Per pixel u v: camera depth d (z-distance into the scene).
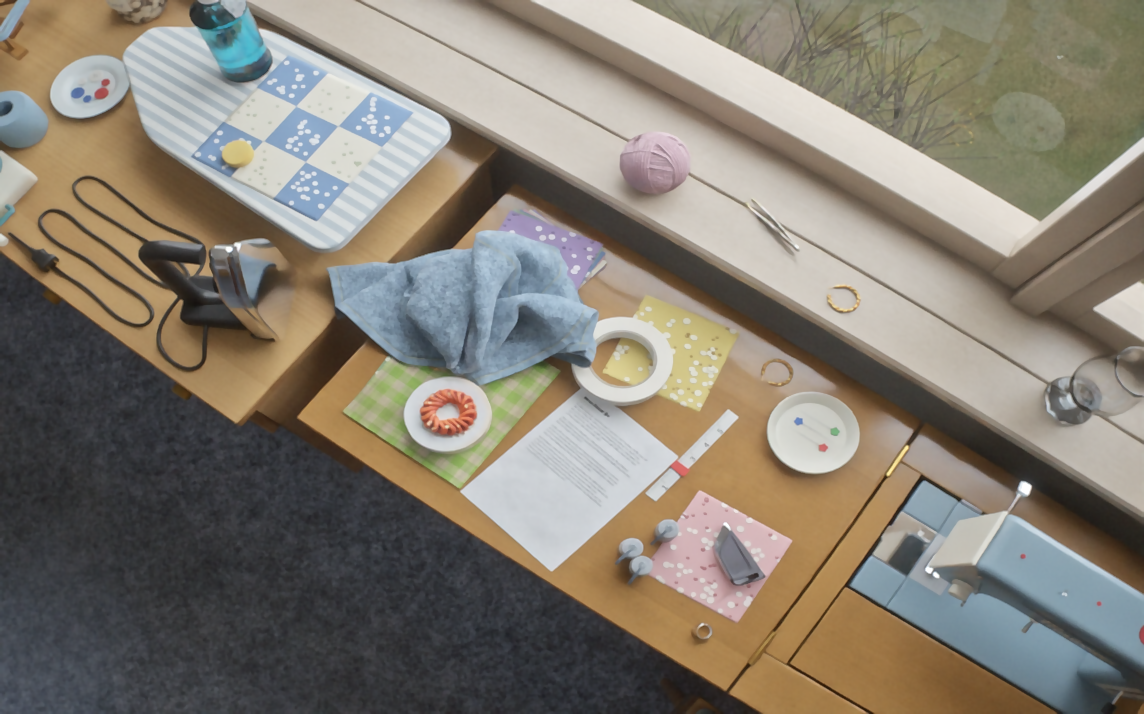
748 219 1.098
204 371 1.098
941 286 1.074
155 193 1.175
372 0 1.199
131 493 1.823
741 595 1.040
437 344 1.078
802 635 1.026
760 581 1.045
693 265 1.359
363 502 1.826
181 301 1.127
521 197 1.198
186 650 1.725
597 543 1.058
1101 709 0.937
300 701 1.699
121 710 1.683
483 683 1.716
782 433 1.098
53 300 1.239
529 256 1.086
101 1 1.280
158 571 1.773
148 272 1.139
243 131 1.116
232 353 1.106
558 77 1.160
